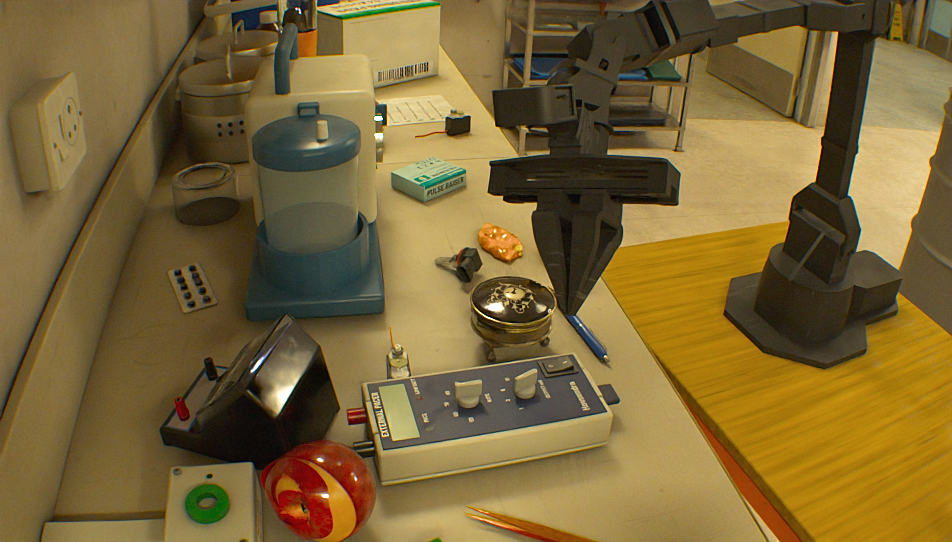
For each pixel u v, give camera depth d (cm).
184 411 58.0
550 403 60.4
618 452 61.5
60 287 60.4
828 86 413.5
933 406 75.8
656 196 51.2
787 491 65.1
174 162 109.2
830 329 84.7
